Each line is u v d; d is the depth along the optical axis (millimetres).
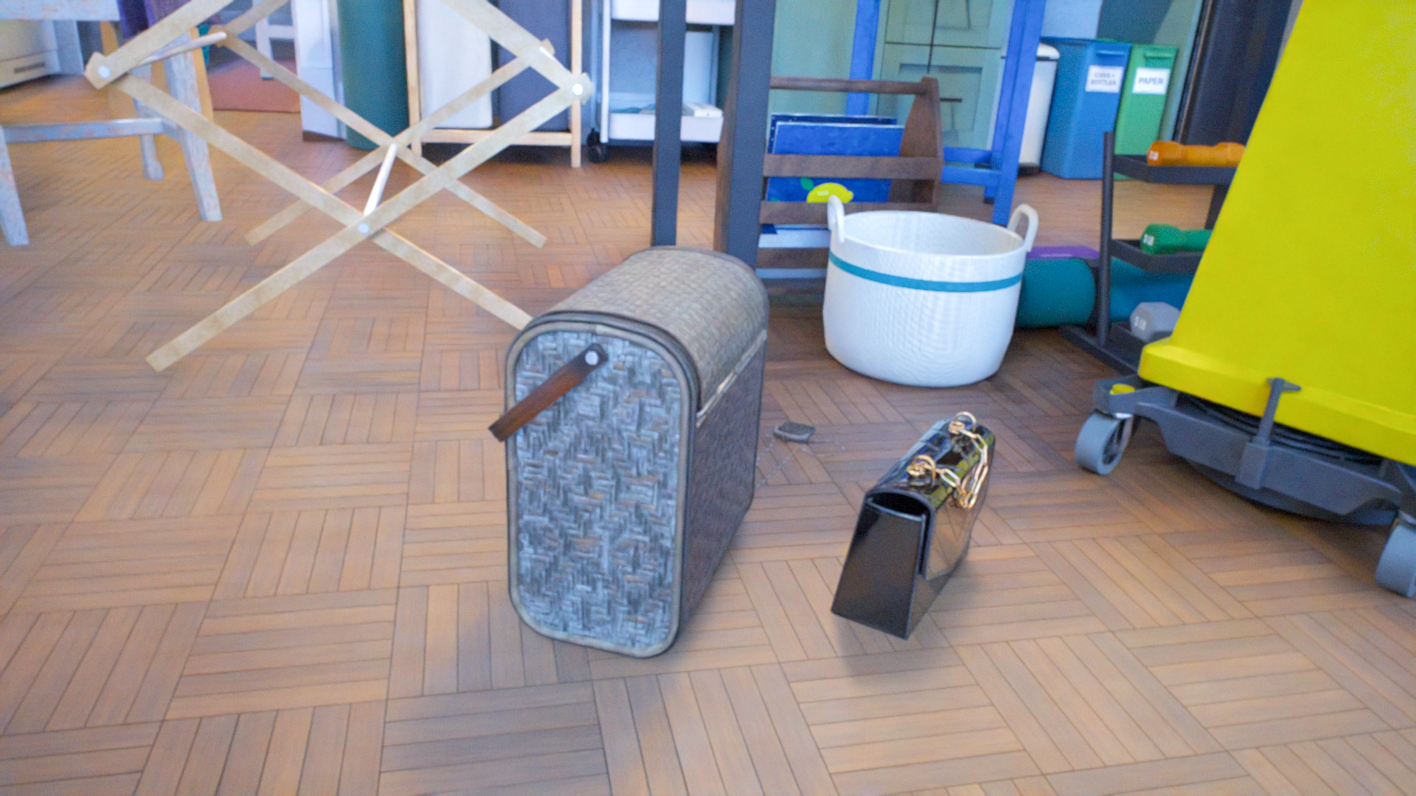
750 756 727
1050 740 761
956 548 917
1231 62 3060
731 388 839
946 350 1384
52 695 742
